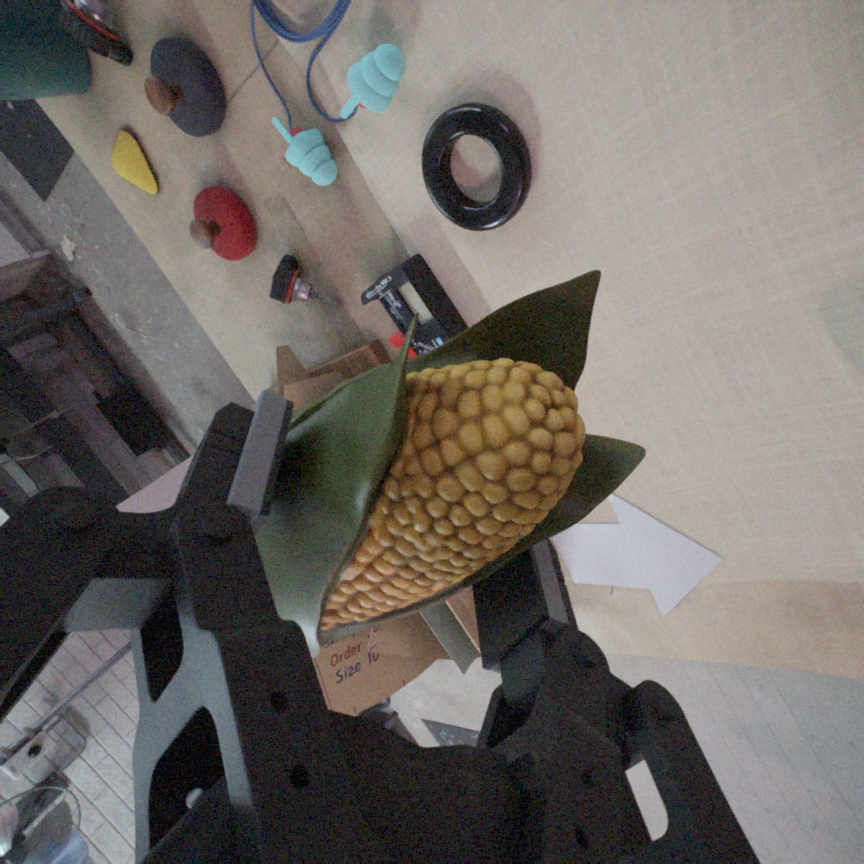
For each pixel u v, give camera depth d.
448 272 0.450
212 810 0.072
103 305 2.608
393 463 0.116
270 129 0.466
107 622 0.095
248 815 0.068
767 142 0.307
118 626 0.096
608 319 0.403
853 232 0.310
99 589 0.088
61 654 2.825
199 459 0.112
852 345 0.337
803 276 0.330
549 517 0.132
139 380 2.814
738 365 0.374
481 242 0.422
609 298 0.395
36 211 2.468
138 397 2.836
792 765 1.902
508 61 0.350
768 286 0.342
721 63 0.301
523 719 0.127
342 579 0.131
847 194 0.303
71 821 2.588
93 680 2.492
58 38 0.508
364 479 0.112
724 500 0.432
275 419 0.125
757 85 0.299
